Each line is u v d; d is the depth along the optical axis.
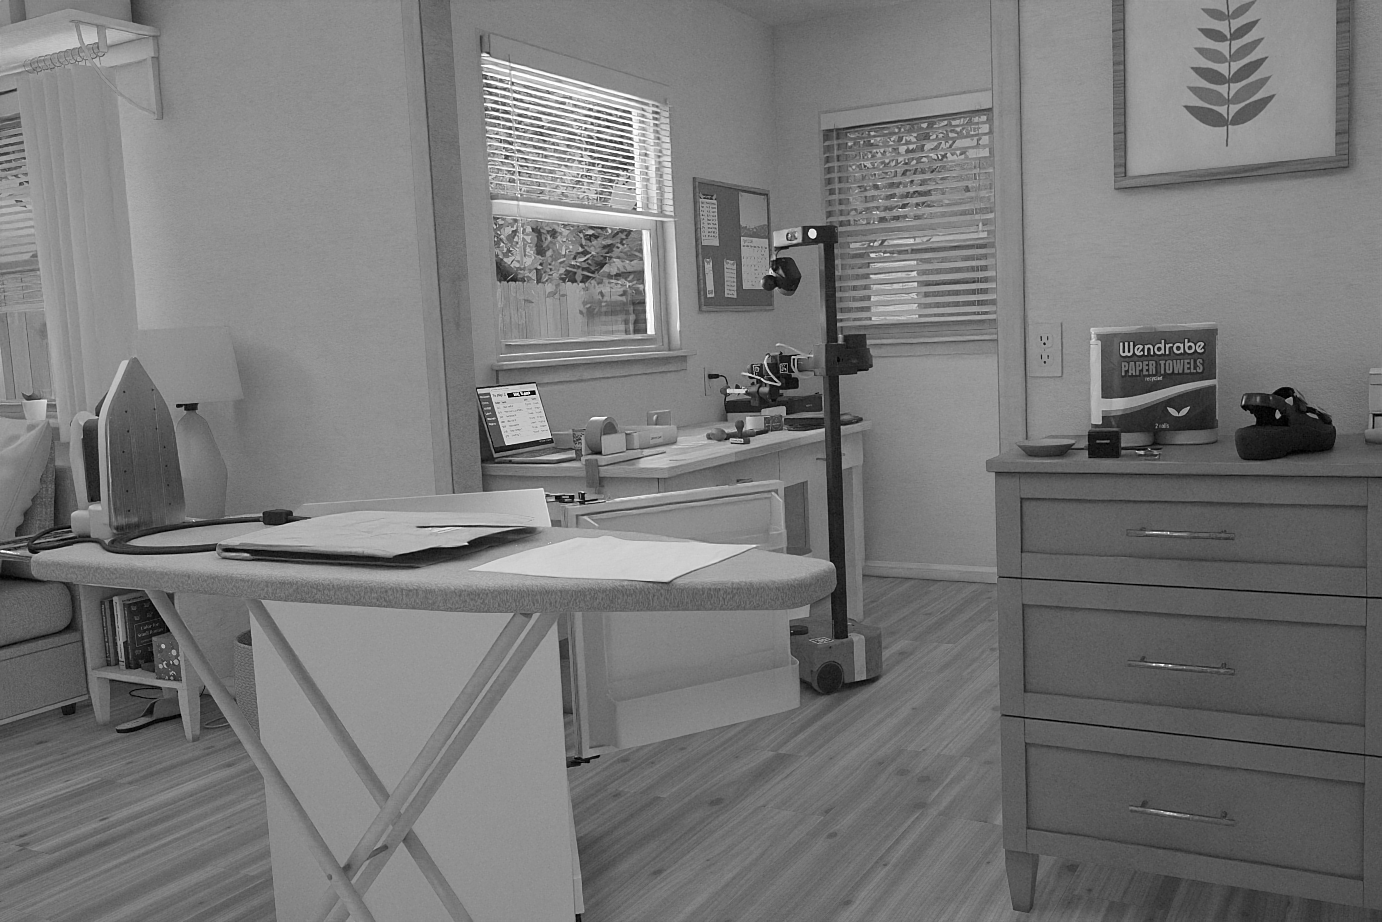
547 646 2.117
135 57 3.858
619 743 2.628
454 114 3.434
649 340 4.651
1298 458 2.007
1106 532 2.133
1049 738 2.217
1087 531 2.149
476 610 1.194
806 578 1.154
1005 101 2.581
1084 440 2.463
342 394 3.621
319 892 2.099
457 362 3.457
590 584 1.172
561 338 4.164
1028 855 2.283
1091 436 2.144
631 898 2.444
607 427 3.468
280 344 3.722
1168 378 2.275
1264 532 2.010
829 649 3.728
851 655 3.767
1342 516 1.951
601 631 2.648
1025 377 2.633
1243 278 2.409
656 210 4.677
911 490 5.351
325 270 3.596
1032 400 2.638
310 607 2.049
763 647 2.936
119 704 4.004
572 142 4.058
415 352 3.465
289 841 2.083
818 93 5.345
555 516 3.518
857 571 4.600
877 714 3.528
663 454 3.638
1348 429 2.351
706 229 4.885
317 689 1.631
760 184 5.327
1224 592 2.043
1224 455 2.097
